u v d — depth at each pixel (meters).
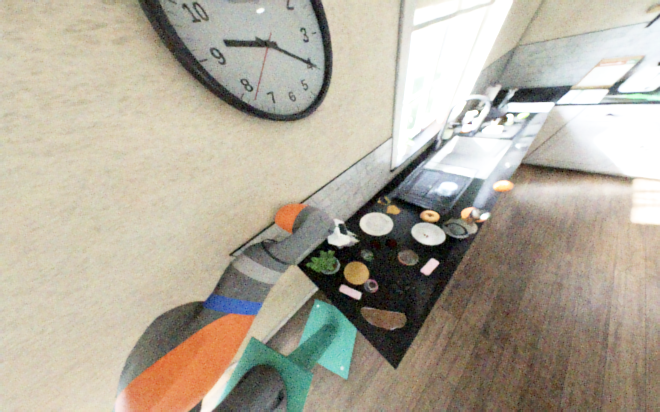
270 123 0.352
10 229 0.203
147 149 0.246
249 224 0.474
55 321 0.286
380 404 0.925
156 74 0.213
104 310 0.331
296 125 0.398
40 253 0.230
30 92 0.166
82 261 0.266
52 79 0.170
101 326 0.345
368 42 0.408
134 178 0.254
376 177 0.942
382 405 0.921
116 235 0.278
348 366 1.060
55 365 0.326
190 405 0.210
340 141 0.548
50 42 0.159
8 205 0.193
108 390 0.456
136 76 0.204
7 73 0.154
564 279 1.124
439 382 0.932
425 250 0.742
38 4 0.147
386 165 0.945
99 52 0.179
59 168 0.202
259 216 0.483
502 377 0.893
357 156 0.678
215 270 0.483
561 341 0.934
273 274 0.339
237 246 0.490
